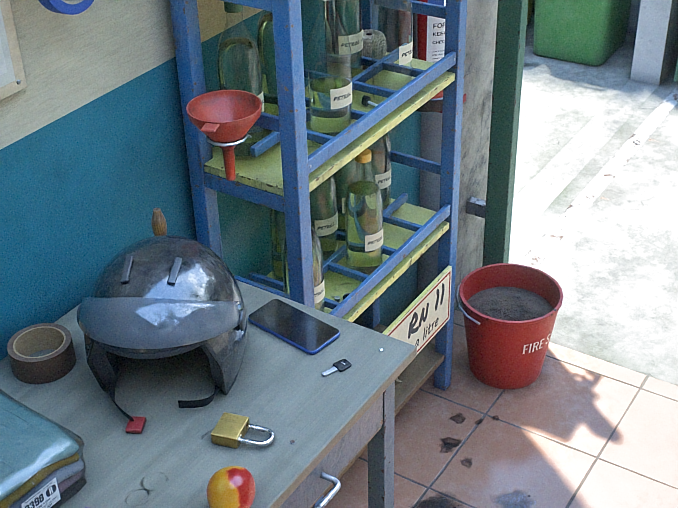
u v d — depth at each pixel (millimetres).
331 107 1978
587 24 4426
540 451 2606
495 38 2803
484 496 2487
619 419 2694
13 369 1682
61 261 1813
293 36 1730
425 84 2198
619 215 3512
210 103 1842
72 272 1844
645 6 4218
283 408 1611
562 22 4480
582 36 4466
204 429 1577
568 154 3873
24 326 1781
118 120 1834
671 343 2944
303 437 1557
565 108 4189
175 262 1548
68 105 1723
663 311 3068
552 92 4315
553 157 3856
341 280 2328
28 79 1635
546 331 2704
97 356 1588
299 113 1811
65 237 1804
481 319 2676
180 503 1455
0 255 1690
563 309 3088
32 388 1665
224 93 1846
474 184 2967
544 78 4430
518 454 2599
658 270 3241
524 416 2712
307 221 1938
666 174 3732
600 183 3682
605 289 3165
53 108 1697
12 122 1633
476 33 2693
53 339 1733
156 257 1564
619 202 3581
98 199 1848
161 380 1673
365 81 2217
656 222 3470
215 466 1512
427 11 2290
